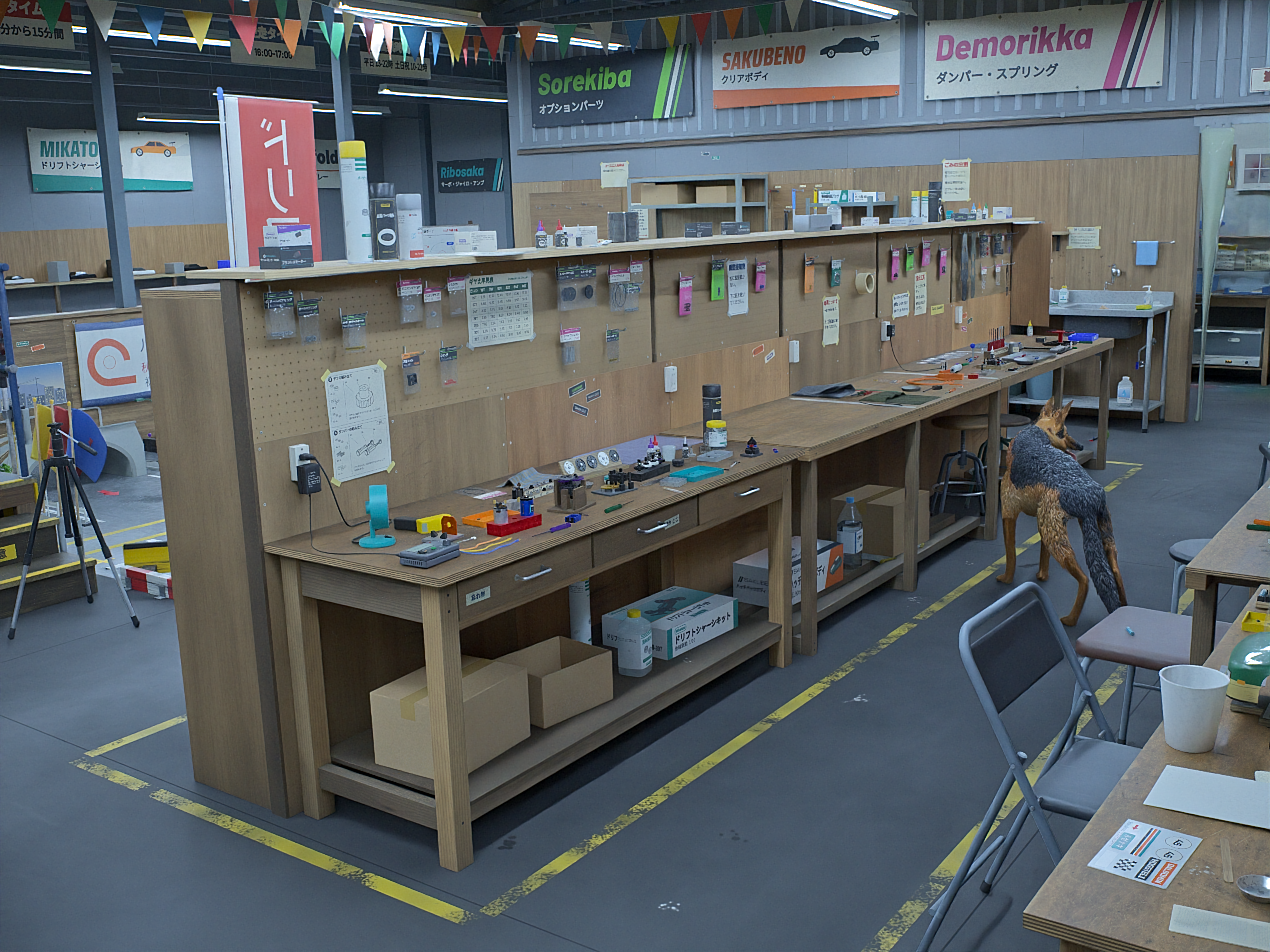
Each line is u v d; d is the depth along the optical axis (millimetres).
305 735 3332
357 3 7819
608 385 4369
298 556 3159
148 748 3857
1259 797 1716
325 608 3423
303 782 3377
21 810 3465
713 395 4345
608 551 3465
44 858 3199
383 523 3152
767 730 3869
